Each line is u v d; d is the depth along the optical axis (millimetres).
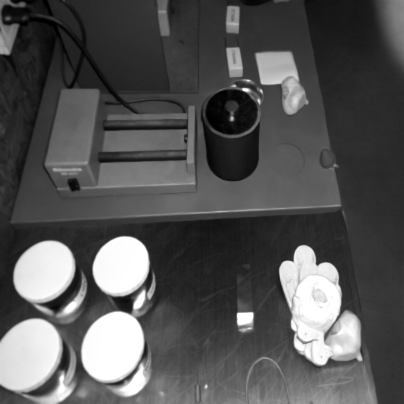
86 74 816
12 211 717
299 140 857
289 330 666
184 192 758
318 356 598
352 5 2541
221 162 753
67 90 736
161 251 706
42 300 558
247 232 742
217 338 647
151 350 628
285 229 753
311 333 608
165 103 865
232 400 607
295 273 700
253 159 779
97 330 543
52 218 713
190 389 608
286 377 631
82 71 809
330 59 2282
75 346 618
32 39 813
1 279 646
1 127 691
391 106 2160
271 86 923
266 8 1053
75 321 635
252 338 653
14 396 578
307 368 641
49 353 523
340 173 1913
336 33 2395
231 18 981
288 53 970
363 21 2477
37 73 830
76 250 690
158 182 735
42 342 528
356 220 1801
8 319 626
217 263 707
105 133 773
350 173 1920
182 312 660
